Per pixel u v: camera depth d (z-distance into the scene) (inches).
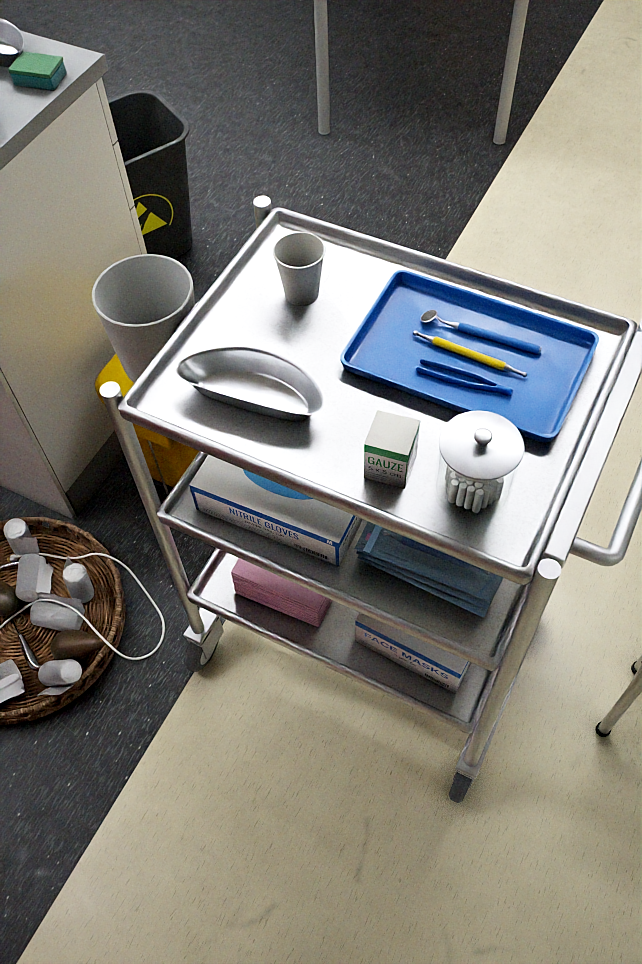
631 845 62.34
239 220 100.15
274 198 102.07
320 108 105.38
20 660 71.48
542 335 45.11
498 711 50.73
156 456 75.09
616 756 65.79
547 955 58.73
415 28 120.78
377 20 122.18
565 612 72.33
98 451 78.08
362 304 46.83
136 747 67.27
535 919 59.94
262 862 62.47
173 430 41.71
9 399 64.08
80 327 68.55
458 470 36.30
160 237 92.92
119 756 66.93
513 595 48.39
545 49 117.04
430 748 66.54
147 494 49.83
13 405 64.63
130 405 43.06
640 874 61.28
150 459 76.35
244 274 48.36
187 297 48.04
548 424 41.98
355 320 46.21
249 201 101.91
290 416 41.98
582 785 64.71
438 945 59.25
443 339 44.59
